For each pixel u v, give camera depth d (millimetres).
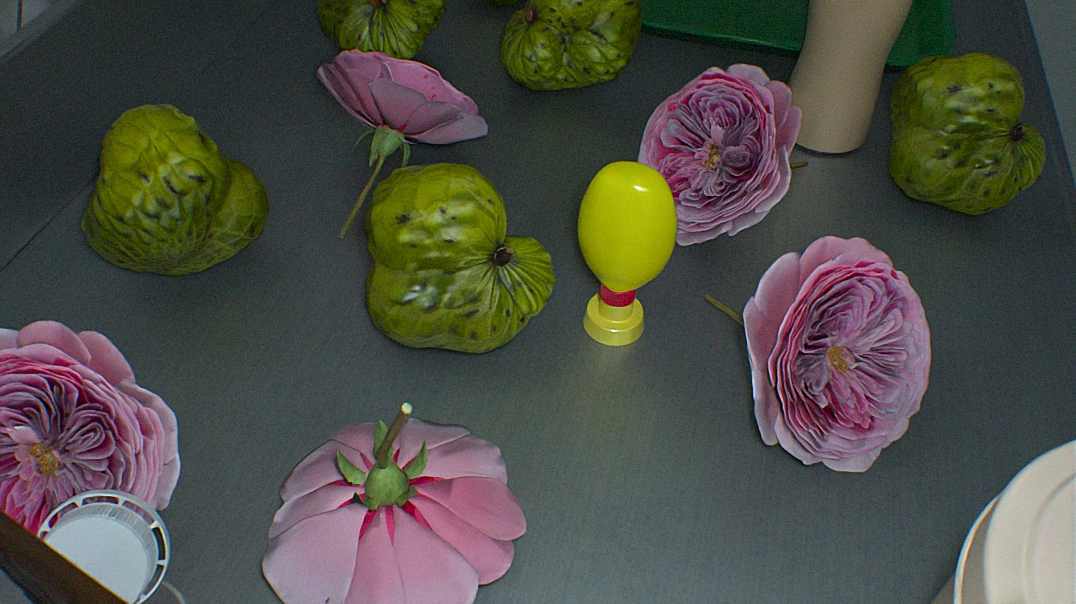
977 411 442
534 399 438
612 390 443
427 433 394
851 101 561
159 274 489
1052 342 477
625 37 588
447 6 716
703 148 522
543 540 384
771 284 398
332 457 378
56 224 516
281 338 460
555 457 414
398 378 444
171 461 365
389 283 415
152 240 430
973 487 410
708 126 515
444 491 361
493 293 420
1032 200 565
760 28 700
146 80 575
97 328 460
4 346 356
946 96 504
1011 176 513
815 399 391
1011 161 512
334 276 493
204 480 398
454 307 416
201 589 362
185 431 416
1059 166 593
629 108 621
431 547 345
